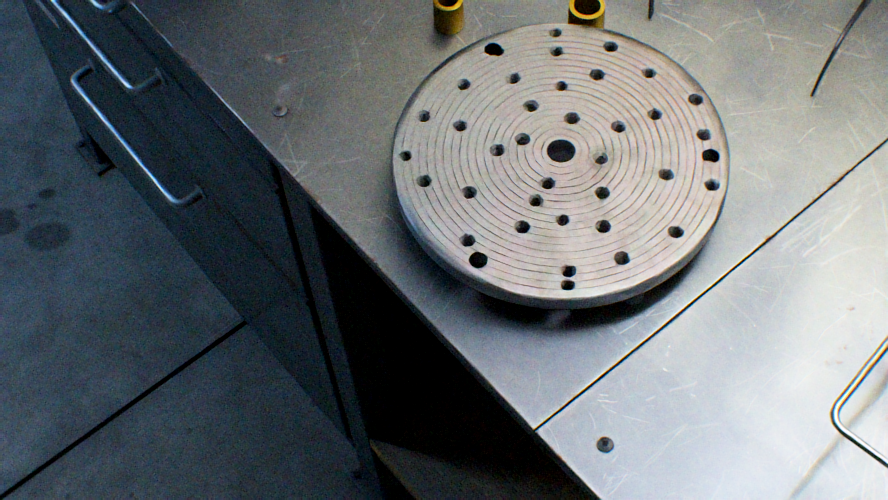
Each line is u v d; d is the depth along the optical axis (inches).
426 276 38.94
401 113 40.12
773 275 38.31
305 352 64.31
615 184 38.28
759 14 43.62
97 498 73.46
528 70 40.67
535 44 41.21
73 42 67.48
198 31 44.51
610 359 37.18
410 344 66.16
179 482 73.79
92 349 78.63
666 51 42.95
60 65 75.28
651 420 36.11
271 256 57.69
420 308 38.38
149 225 83.18
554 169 38.67
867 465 34.98
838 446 35.34
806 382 36.42
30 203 84.61
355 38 43.93
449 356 70.30
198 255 73.47
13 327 79.72
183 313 79.65
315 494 73.04
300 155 41.50
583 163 38.72
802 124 41.13
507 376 37.07
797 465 35.13
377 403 63.23
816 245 38.76
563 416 36.33
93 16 59.40
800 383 36.42
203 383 77.06
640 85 40.15
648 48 40.90
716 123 39.25
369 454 67.48
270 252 57.37
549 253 37.17
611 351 37.31
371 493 72.66
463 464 64.23
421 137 39.53
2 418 76.42
